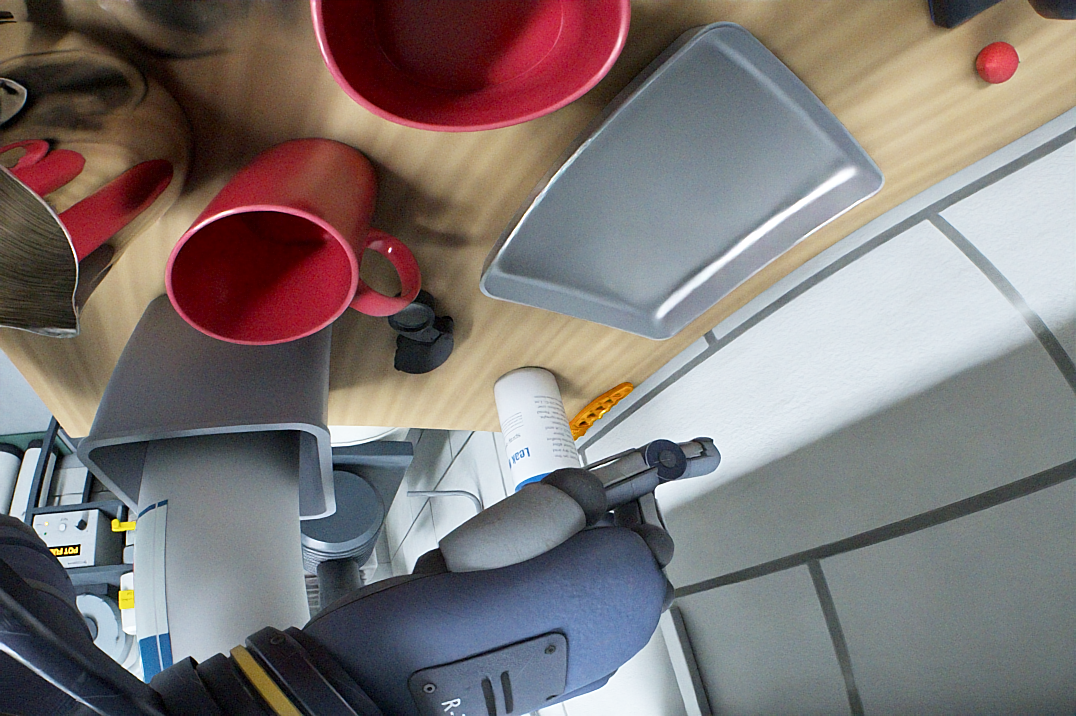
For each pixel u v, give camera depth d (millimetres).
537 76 80
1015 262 149
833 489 285
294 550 190
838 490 283
